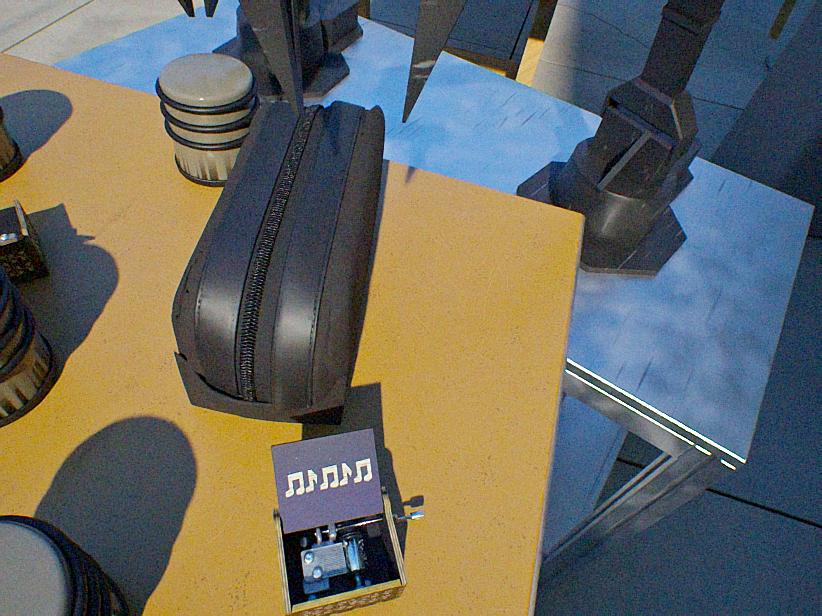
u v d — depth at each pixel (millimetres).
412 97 218
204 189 520
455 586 322
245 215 320
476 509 352
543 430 393
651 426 556
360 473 308
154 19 2243
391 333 434
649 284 646
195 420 372
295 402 316
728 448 517
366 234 347
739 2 3003
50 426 360
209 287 293
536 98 893
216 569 316
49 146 538
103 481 341
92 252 458
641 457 1203
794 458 1238
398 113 826
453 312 454
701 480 559
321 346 293
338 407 359
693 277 661
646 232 672
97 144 547
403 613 311
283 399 311
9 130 548
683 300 635
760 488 1183
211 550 322
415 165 748
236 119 479
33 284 431
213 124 471
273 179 340
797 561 1091
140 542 321
